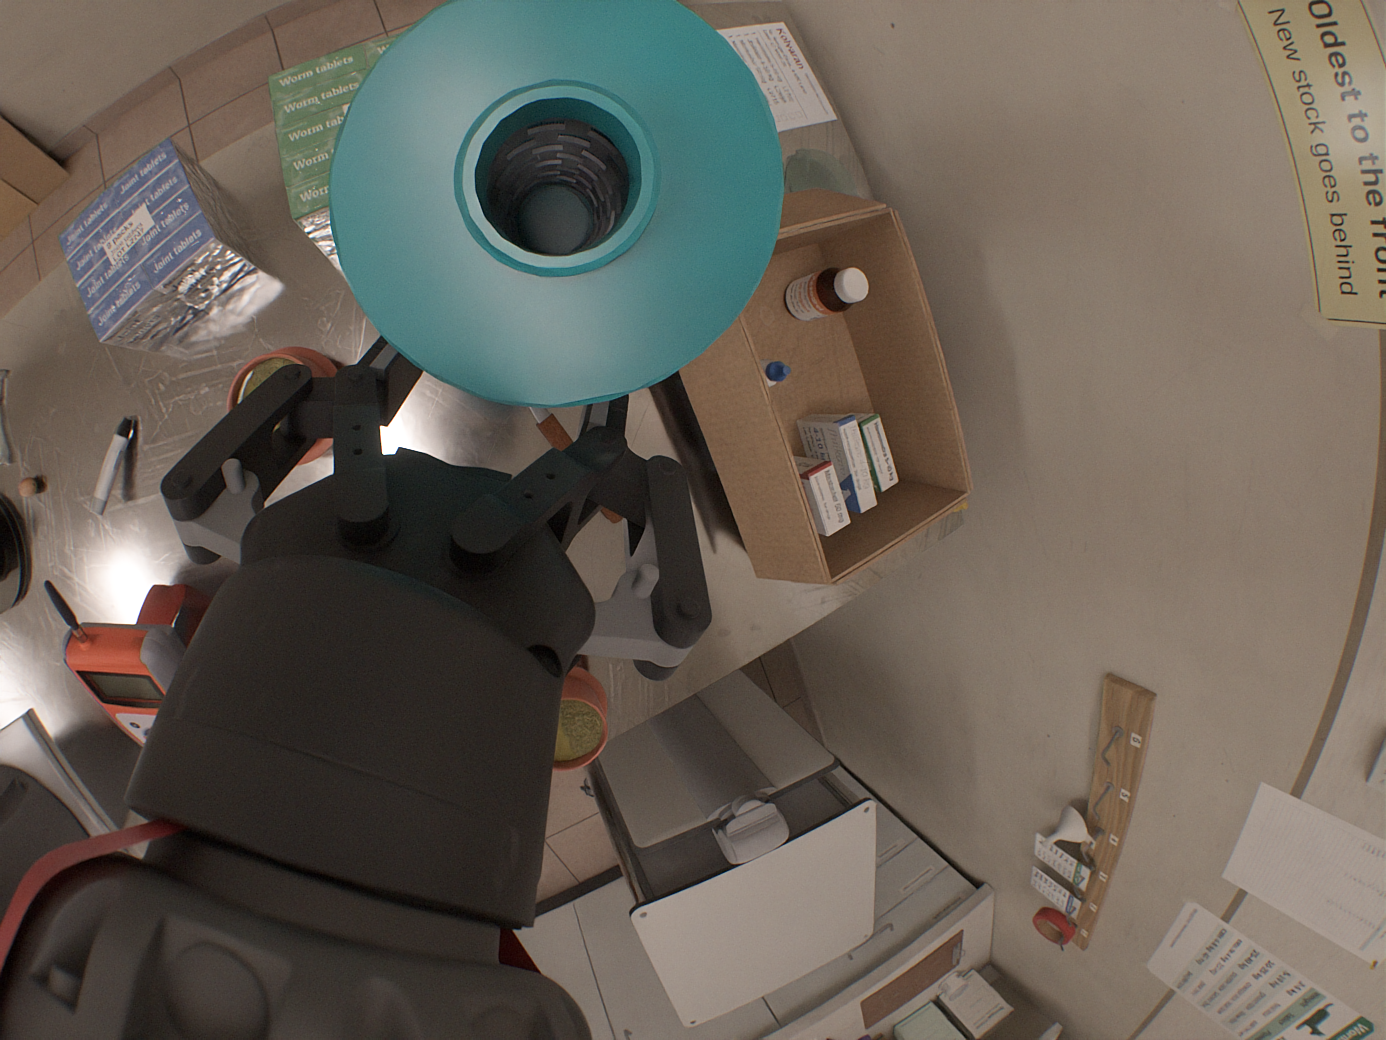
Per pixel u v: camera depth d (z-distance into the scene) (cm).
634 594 13.3
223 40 77.7
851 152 54.4
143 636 31.2
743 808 72.4
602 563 55.1
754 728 93.5
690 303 14.5
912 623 98.9
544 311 13.9
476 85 10.5
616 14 10.1
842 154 54.1
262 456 12.1
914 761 121.7
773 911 79.6
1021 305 48.4
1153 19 18.7
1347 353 18.4
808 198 46.5
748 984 83.5
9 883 23.8
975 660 84.2
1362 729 21.9
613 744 97.8
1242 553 33.9
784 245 46.6
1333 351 19.5
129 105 74.2
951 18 34.2
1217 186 23.0
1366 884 18.3
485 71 10.3
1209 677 40.8
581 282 13.7
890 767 137.1
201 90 83.8
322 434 14.3
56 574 35.4
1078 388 46.5
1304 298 20.3
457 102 10.6
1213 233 25.5
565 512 14.4
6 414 29.9
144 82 71.1
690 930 74.4
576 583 12.2
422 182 11.5
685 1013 80.4
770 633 63.4
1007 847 93.7
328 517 10.8
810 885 80.9
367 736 6.1
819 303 49.6
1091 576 54.6
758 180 13.0
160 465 38.6
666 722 98.6
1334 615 24.8
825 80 53.2
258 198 36.7
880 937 109.6
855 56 47.0
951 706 96.9
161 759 5.1
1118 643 53.3
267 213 37.4
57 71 45.3
